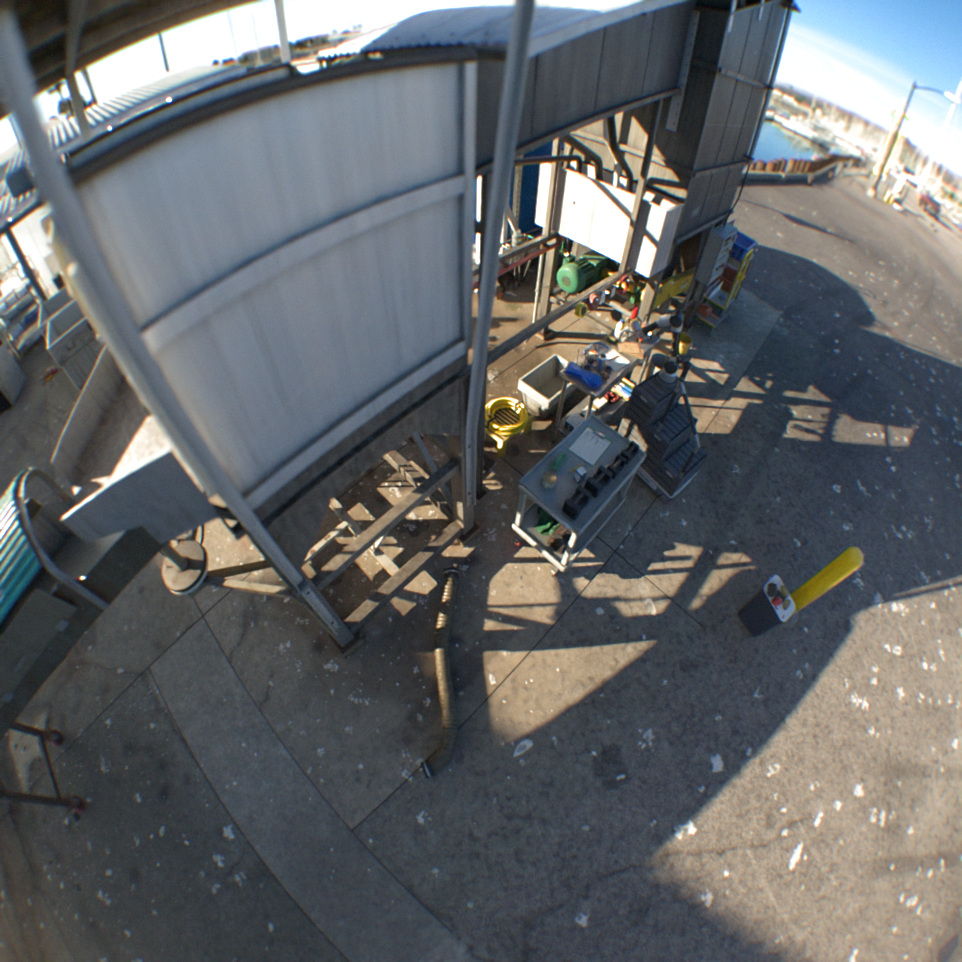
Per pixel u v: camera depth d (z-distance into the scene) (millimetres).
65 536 1800
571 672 3180
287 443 1637
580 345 5139
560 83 1660
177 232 838
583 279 4099
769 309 6100
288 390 1488
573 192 3327
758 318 5888
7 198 4506
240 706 2914
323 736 2861
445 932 2152
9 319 4939
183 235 857
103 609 1658
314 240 1155
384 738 2887
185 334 1040
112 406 1829
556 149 3051
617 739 2907
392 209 1287
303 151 953
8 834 1810
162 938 1787
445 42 1173
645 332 3363
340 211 1184
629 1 1111
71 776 2327
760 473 4224
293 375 1466
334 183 1099
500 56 1138
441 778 2756
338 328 1496
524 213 5446
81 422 1637
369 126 1036
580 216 3453
